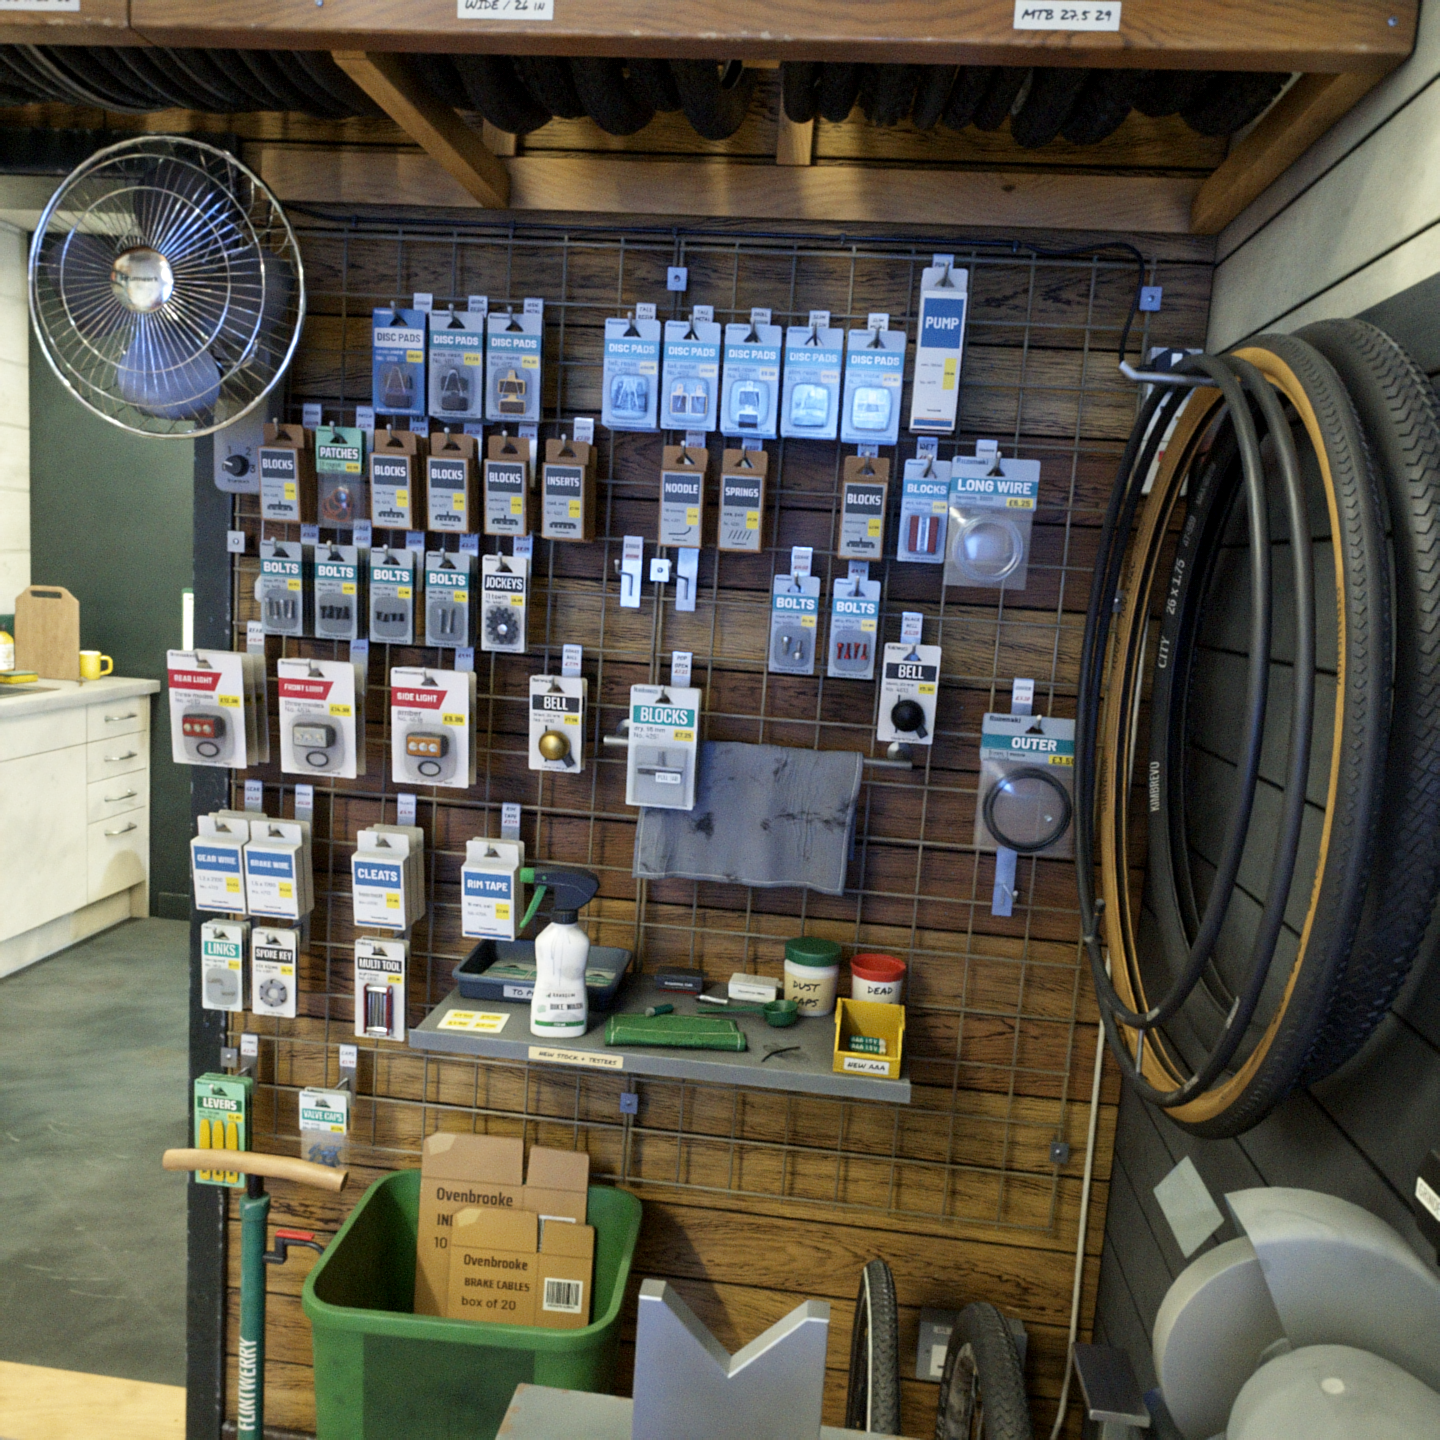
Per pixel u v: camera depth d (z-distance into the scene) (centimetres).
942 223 150.1
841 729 160.2
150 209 137.2
